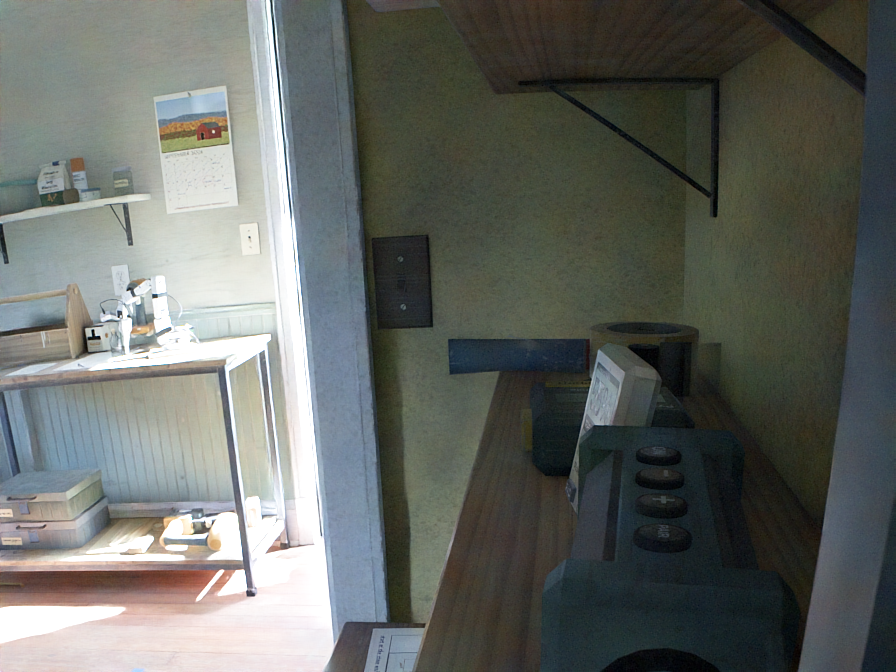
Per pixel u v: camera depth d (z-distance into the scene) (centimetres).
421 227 105.3
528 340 84.6
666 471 33.5
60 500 333.6
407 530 125.6
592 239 101.8
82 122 301.3
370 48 95.7
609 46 56.7
